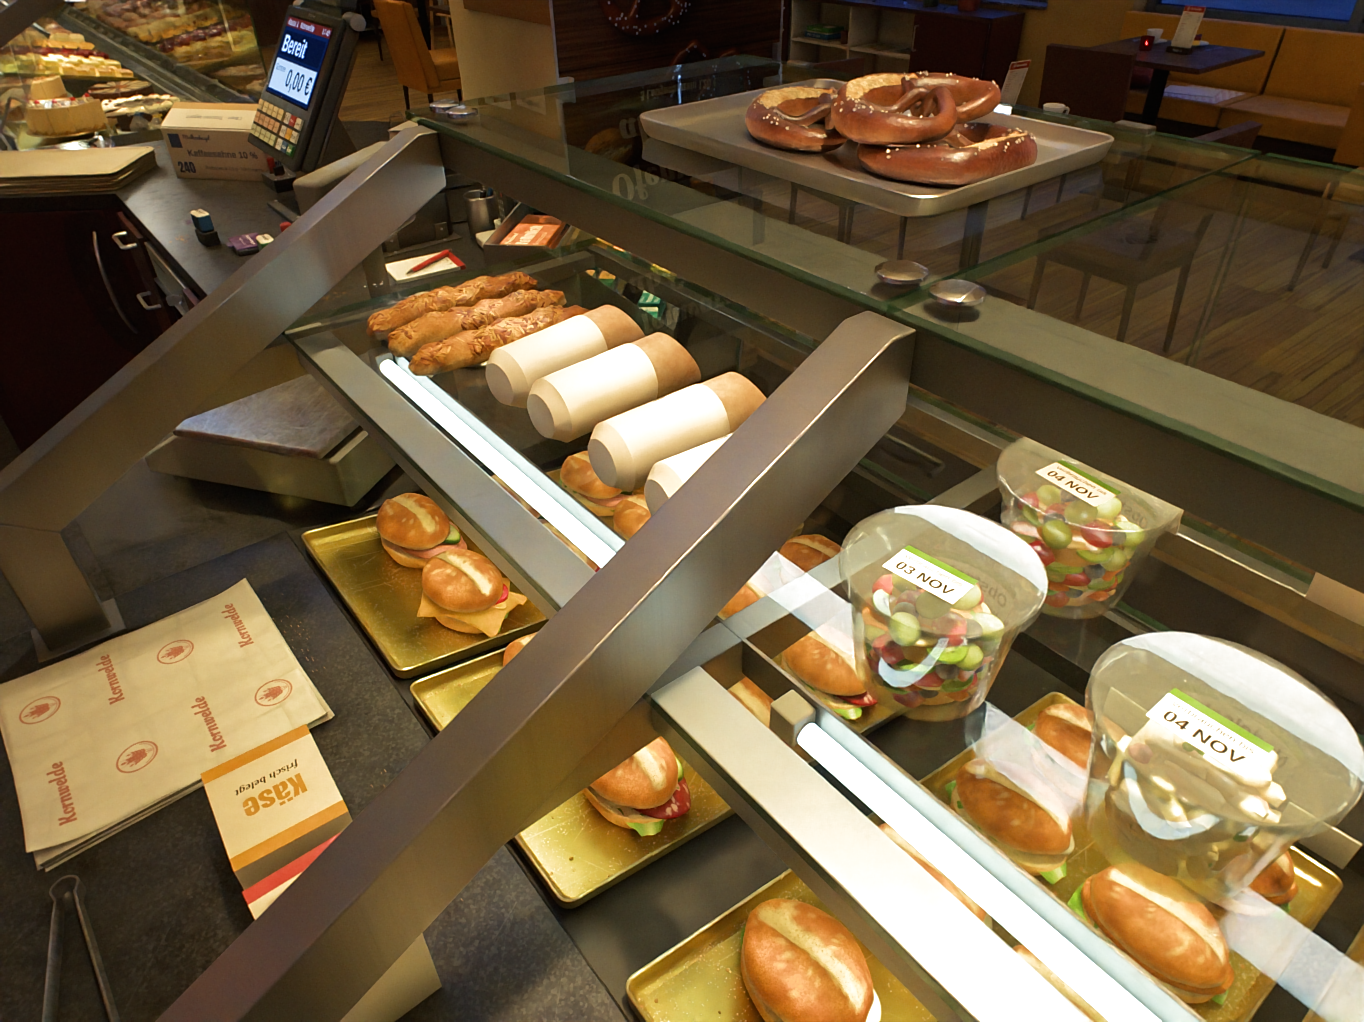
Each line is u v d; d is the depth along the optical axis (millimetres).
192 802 795
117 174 2412
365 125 2968
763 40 2186
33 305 2561
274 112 2122
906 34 6867
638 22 1955
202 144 2424
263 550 1089
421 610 985
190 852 755
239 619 973
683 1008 652
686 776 846
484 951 681
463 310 938
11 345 2628
